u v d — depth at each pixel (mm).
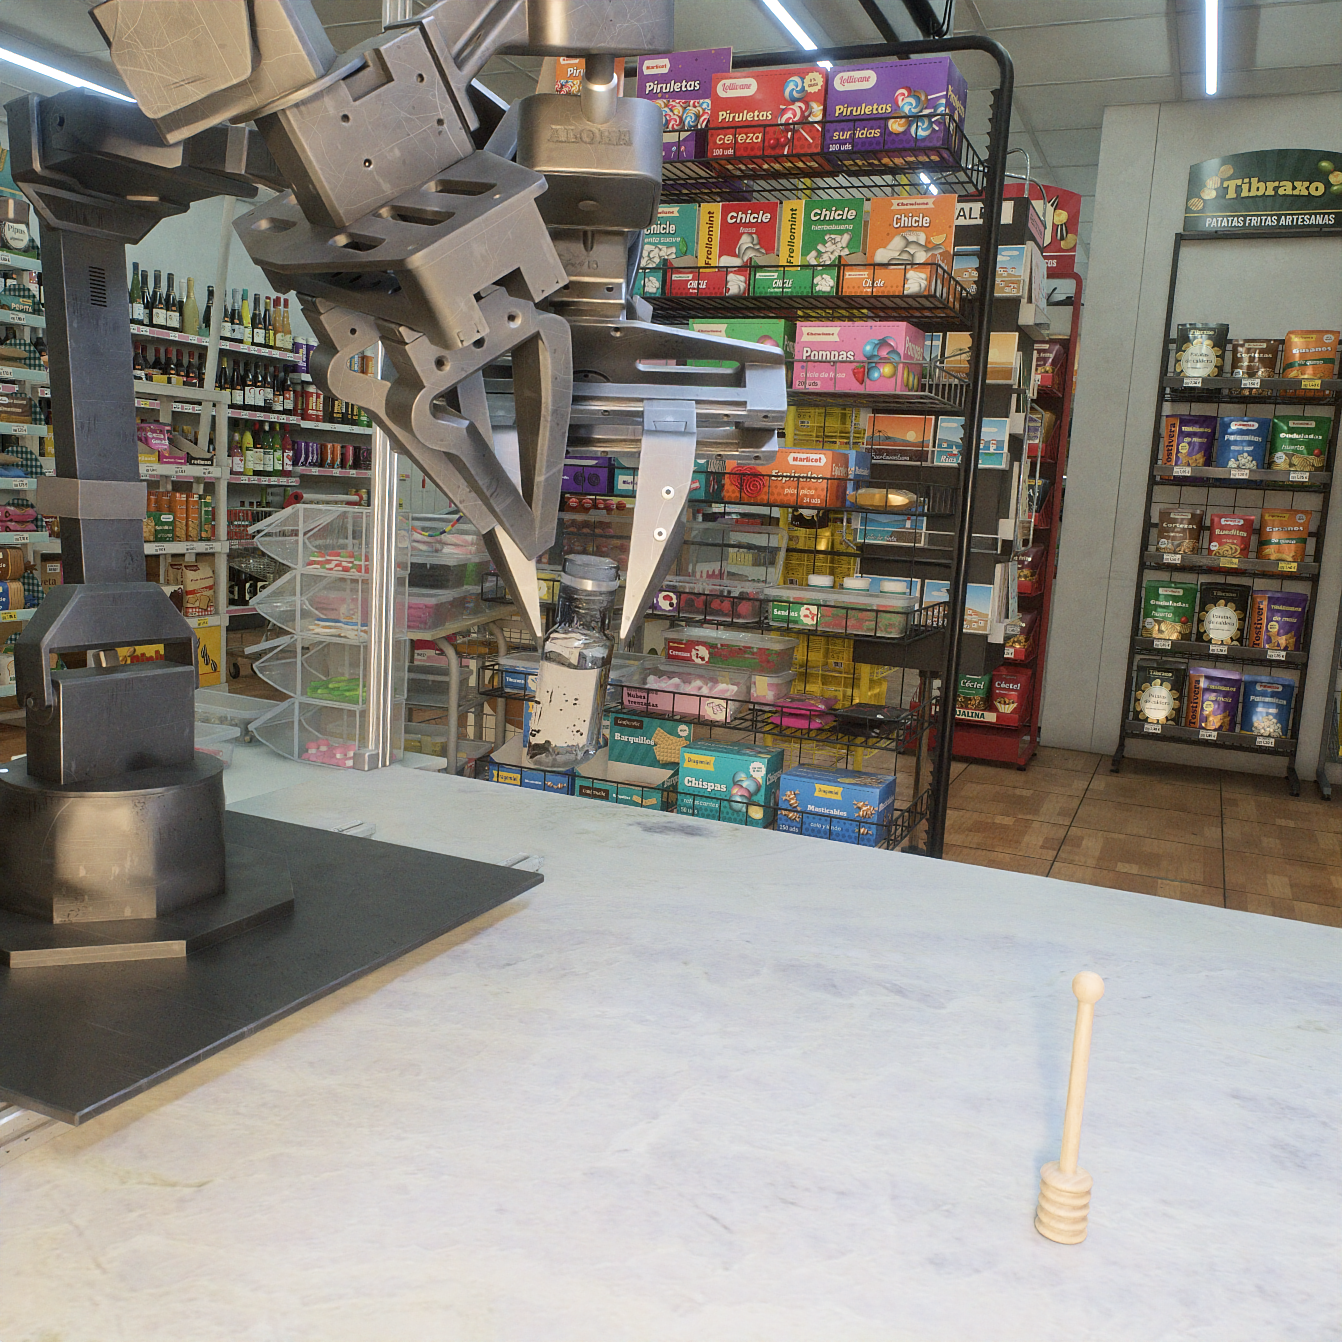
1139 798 4433
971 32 4252
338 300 357
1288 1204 540
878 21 2405
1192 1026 723
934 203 2253
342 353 386
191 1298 438
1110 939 862
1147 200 4918
